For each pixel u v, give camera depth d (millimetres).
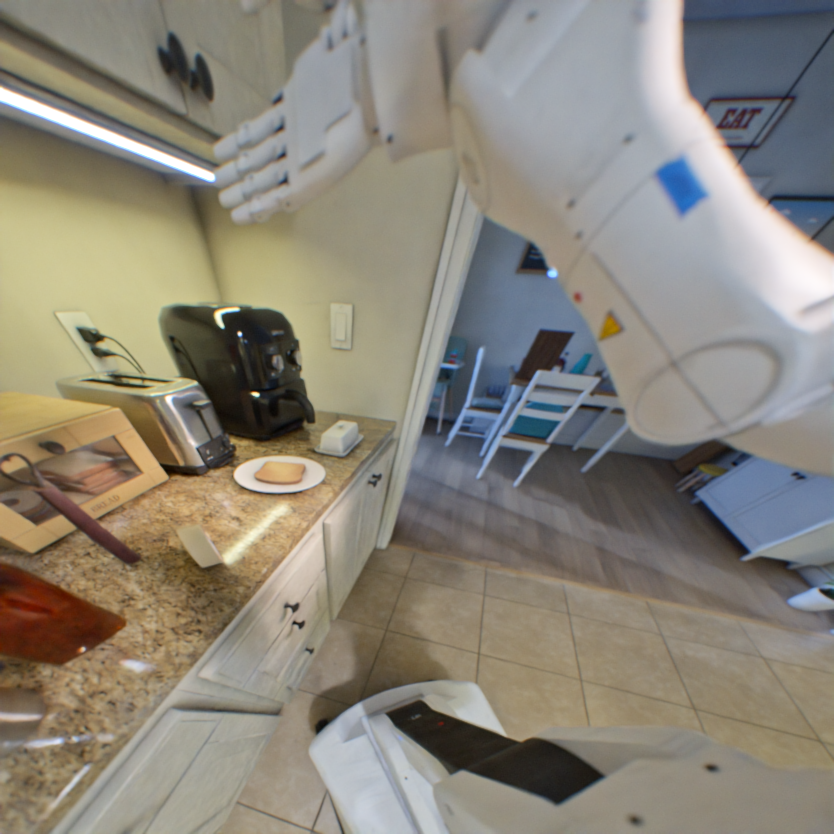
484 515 2060
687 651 1330
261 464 665
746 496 1922
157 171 595
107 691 302
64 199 495
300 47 487
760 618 1496
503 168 192
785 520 1666
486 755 359
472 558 1720
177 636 352
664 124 155
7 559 428
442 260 646
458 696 793
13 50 258
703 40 1498
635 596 1559
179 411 518
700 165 156
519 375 2186
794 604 1563
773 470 1828
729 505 2006
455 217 590
